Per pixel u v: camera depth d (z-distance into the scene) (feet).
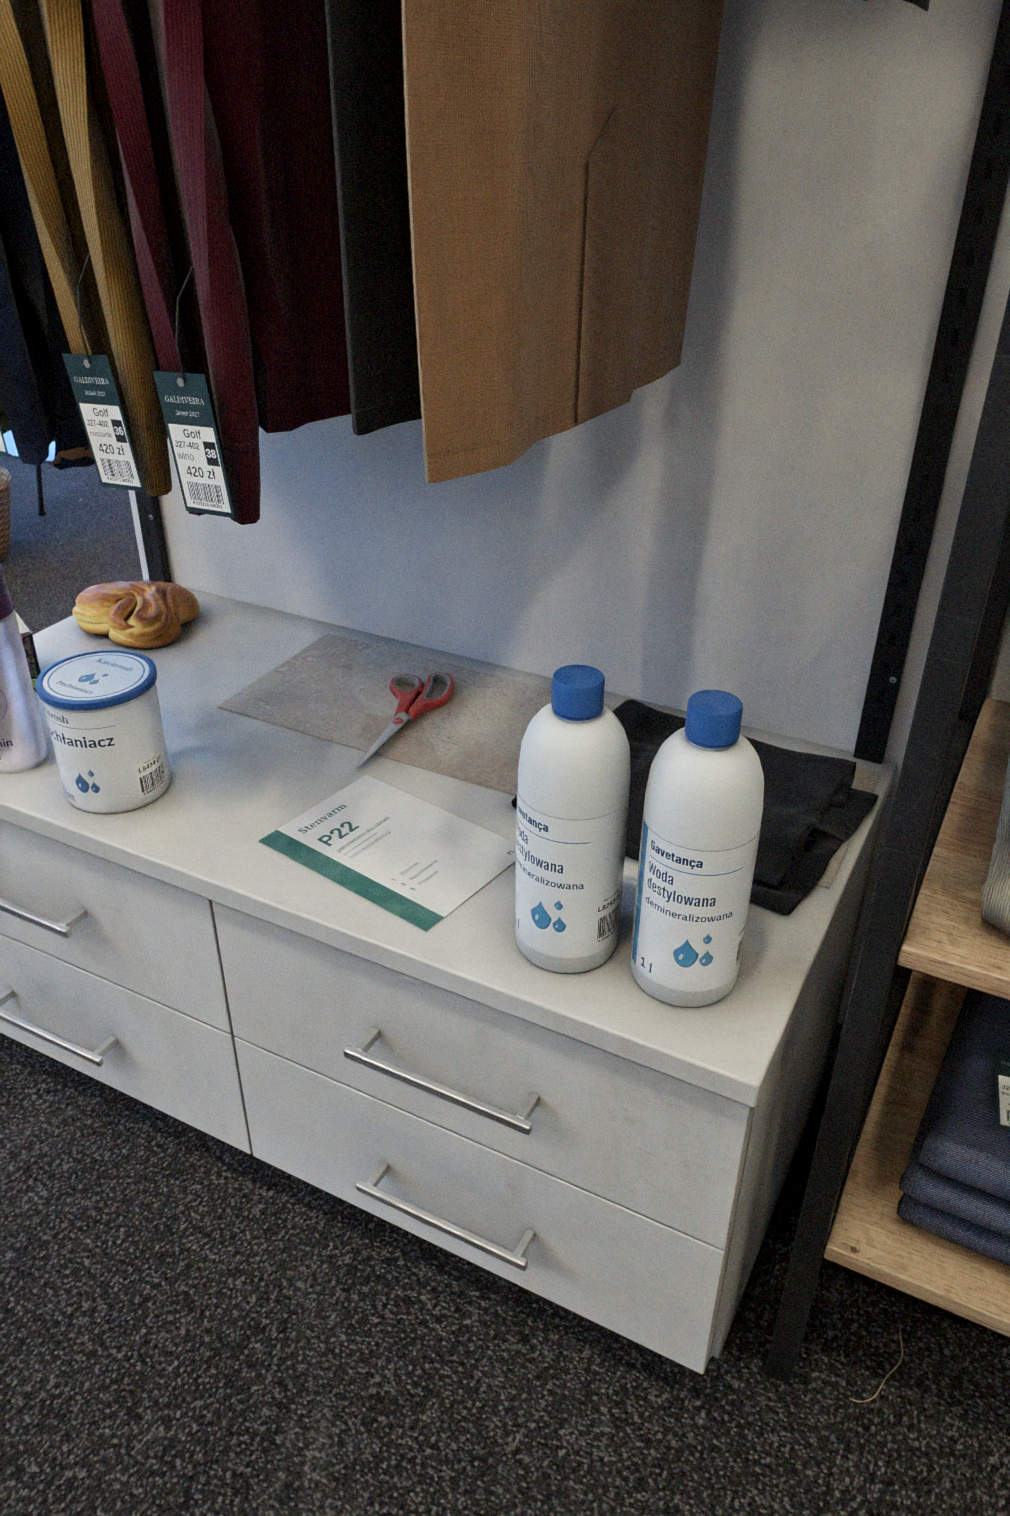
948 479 3.432
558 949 2.970
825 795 3.681
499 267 2.194
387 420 2.454
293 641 4.721
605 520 4.039
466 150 2.047
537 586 4.303
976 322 3.165
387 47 2.111
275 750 3.985
